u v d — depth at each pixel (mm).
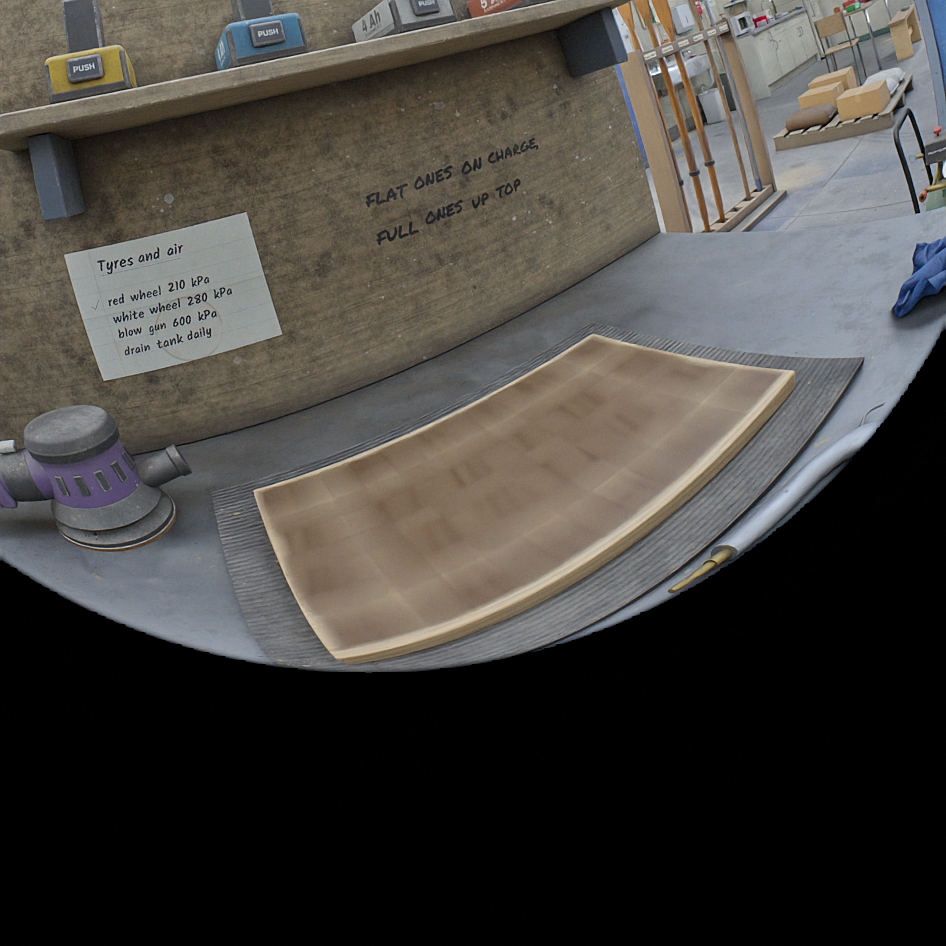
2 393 407
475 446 334
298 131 614
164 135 561
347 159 623
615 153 760
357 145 632
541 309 632
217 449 445
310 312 555
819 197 2292
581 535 193
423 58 651
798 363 271
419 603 167
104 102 422
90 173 521
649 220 748
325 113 631
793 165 3025
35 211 488
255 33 490
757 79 5960
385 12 566
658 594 110
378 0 698
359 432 442
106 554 239
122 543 255
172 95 444
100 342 468
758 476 177
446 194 651
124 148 542
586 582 157
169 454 350
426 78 689
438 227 635
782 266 456
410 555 218
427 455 337
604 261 700
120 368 466
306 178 600
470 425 367
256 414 497
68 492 271
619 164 757
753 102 2759
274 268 557
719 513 164
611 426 298
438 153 664
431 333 591
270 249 563
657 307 511
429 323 594
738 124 5111
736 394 263
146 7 594
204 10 617
